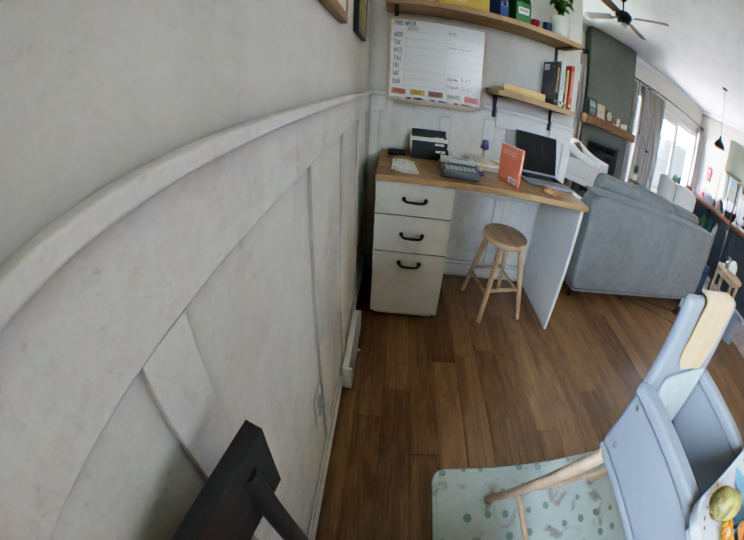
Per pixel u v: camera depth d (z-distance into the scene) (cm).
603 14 199.6
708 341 29.1
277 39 34.7
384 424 116.4
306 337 66.3
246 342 35.1
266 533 37.0
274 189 39.0
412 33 145.5
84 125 10.0
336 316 109.5
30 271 6.2
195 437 21.6
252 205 32.7
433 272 152.7
